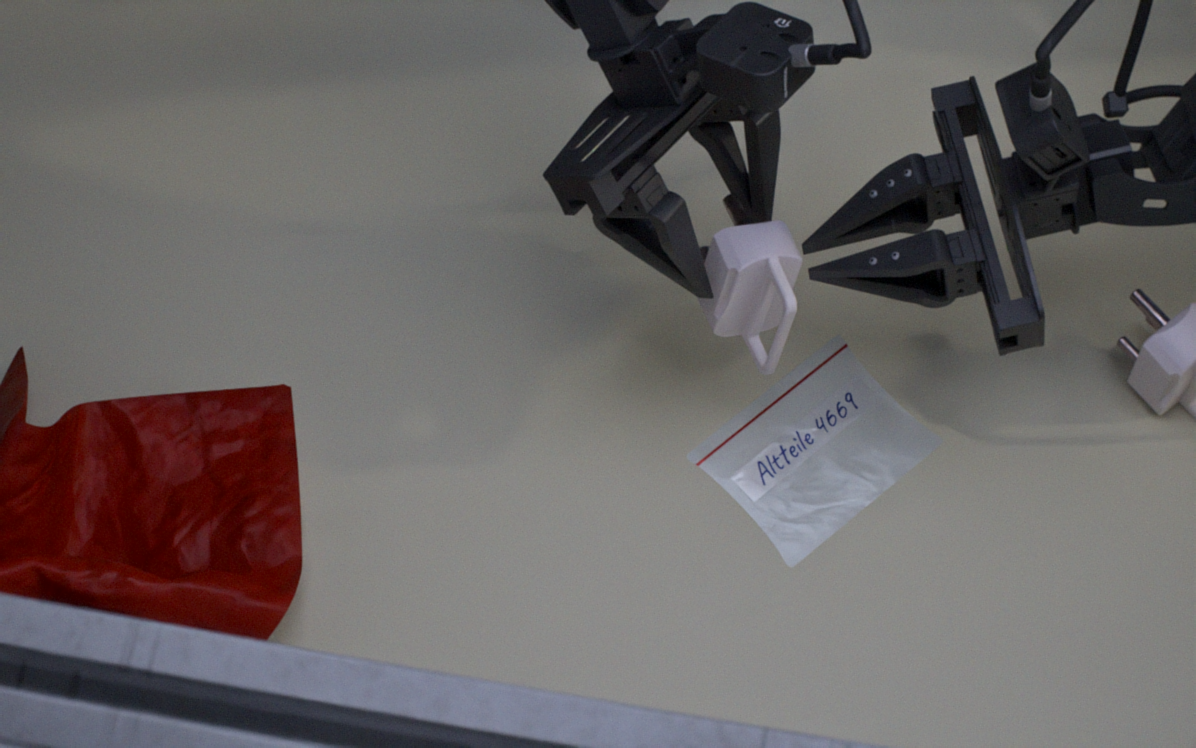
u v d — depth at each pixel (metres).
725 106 1.340
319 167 1.531
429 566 1.425
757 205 1.370
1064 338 1.472
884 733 1.377
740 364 1.470
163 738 0.640
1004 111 1.257
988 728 1.377
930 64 1.550
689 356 1.473
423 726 0.641
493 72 1.555
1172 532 1.420
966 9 1.566
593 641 1.404
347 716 0.645
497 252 1.504
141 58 1.567
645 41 1.281
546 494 1.441
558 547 1.427
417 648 1.405
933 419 1.453
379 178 1.527
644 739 0.636
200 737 0.640
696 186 1.519
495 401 1.465
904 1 1.570
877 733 1.378
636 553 1.424
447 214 1.516
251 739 0.639
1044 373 1.463
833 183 1.517
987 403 1.456
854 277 1.356
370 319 1.489
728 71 1.225
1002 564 1.415
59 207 1.526
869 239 1.501
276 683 0.645
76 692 0.655
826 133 1.532
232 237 1.514
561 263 1.500
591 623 1.408
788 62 1.220
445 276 1.499
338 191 1.524
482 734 0.639
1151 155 1.347
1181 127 1.325
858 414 1.450
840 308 1.483
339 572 1.425
